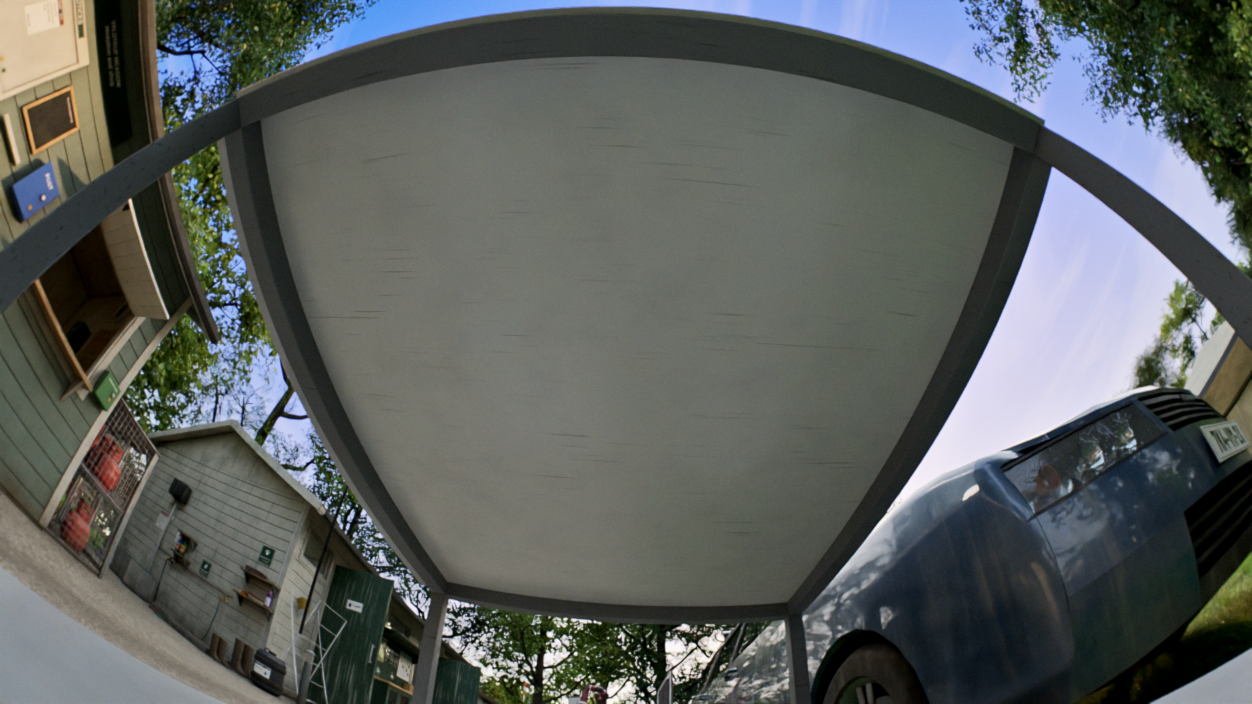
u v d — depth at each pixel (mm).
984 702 478
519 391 663
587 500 831
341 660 3410
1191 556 285
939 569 741
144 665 136
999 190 442
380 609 4021
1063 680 346
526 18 324
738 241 515
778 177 465
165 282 1871
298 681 2943
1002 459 724
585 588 1099
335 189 458
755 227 504
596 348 613
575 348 613
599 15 326
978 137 404
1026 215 415
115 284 2035
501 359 627
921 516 857
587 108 422
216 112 285
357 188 461
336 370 647
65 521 793
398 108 404
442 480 816
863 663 938
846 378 641
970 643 578
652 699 17386
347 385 668
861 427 706
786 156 450
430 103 406
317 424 696
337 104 388
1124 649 294
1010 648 481
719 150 450
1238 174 3698
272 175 430
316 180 446
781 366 628
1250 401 2050
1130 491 455
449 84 394
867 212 483
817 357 617
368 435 746
